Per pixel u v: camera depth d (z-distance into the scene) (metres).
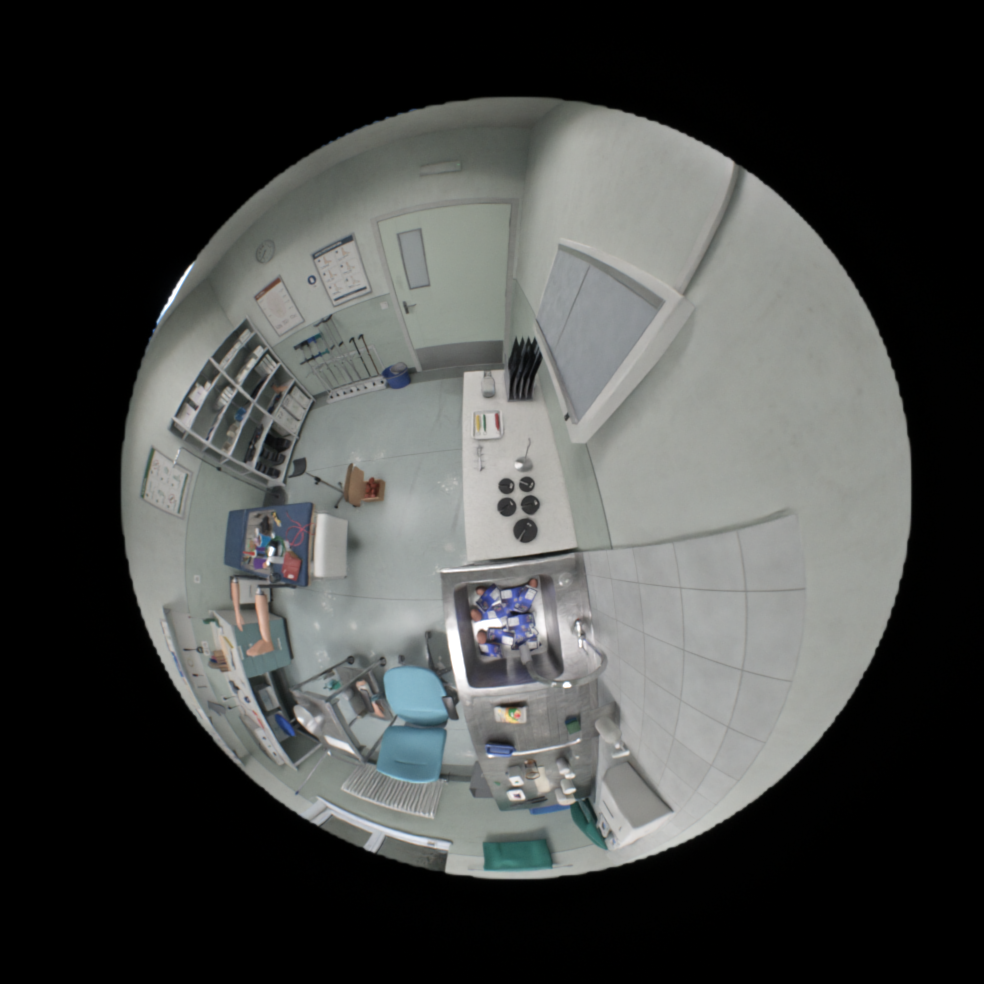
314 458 1.880
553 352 0.674
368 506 1.756
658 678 0.295
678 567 0.313
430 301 1.532
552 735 0.544
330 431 2.030
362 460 1.922
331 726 0.376
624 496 0.515
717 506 0.235
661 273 0.200
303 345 1.316
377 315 1.481
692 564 0.278
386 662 1.246
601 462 0.625
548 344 0.707
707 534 0.255
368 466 1.904
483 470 0.973
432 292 1.436
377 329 1.647
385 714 0.846
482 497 0.926
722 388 0.193
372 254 0.814
